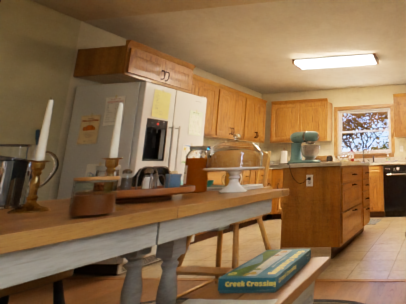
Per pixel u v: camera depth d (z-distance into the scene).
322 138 6.476
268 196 1.577
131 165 3.131
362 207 4.268
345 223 3.470
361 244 3.844
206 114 4.910
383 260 3.158
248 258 3.402
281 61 5.108
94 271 2.968
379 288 2.436
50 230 0.683
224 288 1.135
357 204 4.106
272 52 4.702
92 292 2.540
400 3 3.420
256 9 3.429
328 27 3.937
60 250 0.751
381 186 5.850
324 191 3.435
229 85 6.061
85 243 0.806
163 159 3.449
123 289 1.426
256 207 1.577
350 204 3.708
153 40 4.118
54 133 3.204
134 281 1.443
